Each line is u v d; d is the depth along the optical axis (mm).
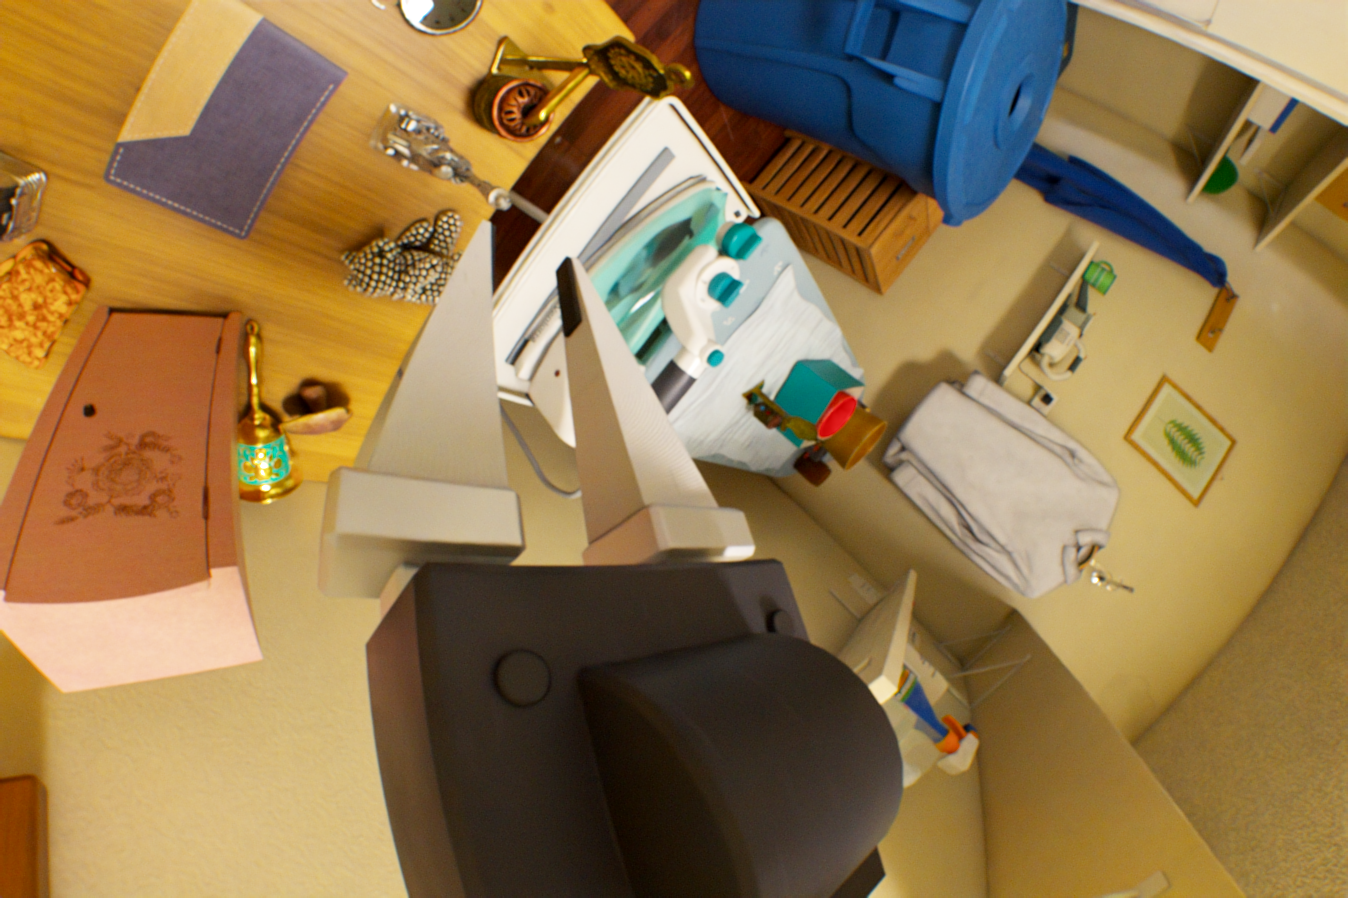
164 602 96
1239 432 898
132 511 96
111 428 107
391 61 179
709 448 837
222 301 198
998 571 1179
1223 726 606
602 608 54
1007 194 1436
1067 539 1072
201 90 113
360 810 164
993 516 1204
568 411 393
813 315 750
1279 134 597
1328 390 680
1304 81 294
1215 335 961
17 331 92
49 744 64
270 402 261
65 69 62
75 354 109
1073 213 1251
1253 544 818
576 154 1125
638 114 343
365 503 51
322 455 320
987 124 724
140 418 120
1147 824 240
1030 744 592
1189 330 1032
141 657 95
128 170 108
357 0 141
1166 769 692
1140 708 937
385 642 53
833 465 1666
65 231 100
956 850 410
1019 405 1196
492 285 106
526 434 705
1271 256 819
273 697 179
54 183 84
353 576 56
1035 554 1115
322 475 330
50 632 61
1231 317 932
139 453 111
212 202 154
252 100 136
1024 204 1398
